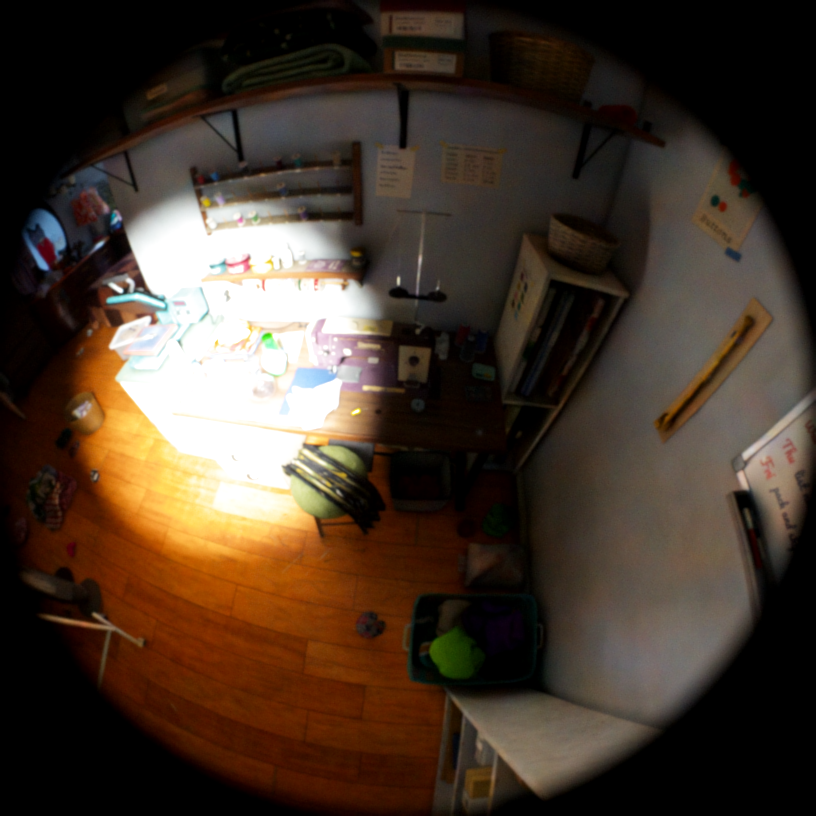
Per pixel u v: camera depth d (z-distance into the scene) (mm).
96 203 2557
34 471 1512
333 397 1155
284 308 1435
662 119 452
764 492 303
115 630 955
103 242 2760
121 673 867
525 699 772
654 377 707
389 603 1368
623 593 671
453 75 451
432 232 1086
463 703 788
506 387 1228
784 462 268
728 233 373
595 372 1051
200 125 702
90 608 1029
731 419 420
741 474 368
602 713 487
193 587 1301
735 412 409
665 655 419
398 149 834
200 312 1270
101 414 1884
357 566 1481
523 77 444
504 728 524
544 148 754
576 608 889
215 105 487
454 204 984
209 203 944
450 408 1167
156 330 1228
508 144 771
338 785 725
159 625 1120
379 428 1102
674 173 492
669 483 602
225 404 1139
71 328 2559
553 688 820
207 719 850
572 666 772
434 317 1414
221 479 1726
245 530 1548
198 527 1521
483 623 1082
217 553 1444
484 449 1066
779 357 292
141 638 1019
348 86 552
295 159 815
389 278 1272
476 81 456
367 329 1040
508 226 1021
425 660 1069
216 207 958
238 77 442
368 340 1043
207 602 1265
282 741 855
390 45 391
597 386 1032
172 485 1662
